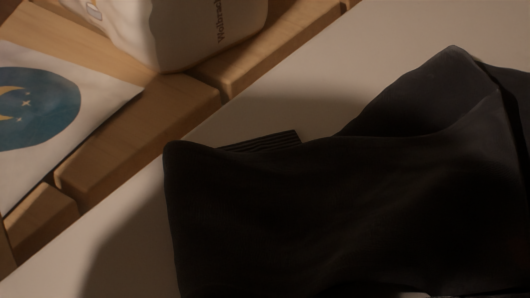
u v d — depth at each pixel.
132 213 0.424
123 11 0.535
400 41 0.504
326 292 0.393
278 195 0.423
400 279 0.374
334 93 0.477
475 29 0.511
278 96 0.476
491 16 0.518
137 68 0.561
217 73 0.556
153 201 0.429
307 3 0.601
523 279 0.382
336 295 0.392
